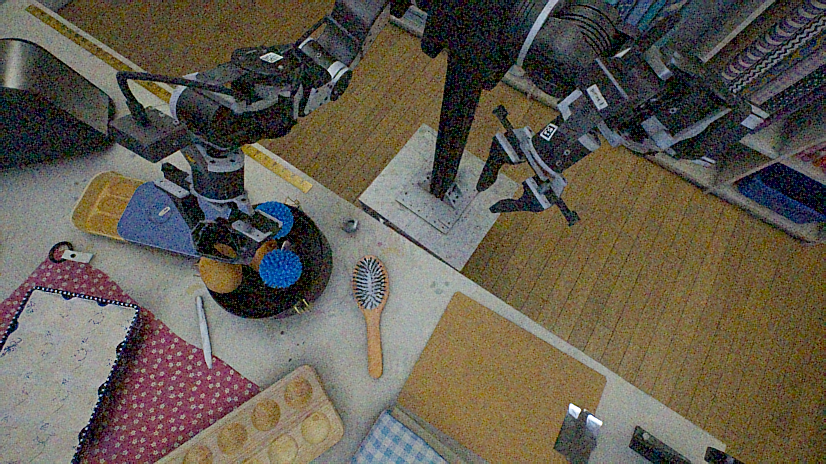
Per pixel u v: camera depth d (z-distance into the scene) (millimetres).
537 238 1598
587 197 1669
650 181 1705
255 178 679
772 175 1650
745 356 1457
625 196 1676
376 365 565
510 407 560
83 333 558
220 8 1985
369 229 652
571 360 585
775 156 1342
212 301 604
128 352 574
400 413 528
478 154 1728
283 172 683
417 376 571
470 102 639
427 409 556
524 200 398
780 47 1093
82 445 489
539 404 563
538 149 358
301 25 1960
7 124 567
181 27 1935
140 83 740
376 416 554
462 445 544
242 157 385
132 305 550
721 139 380
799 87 1143
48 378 531
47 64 580
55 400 543
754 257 1595
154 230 593
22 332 544
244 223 393
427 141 1202
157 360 571
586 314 1495
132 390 557
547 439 547
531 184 377
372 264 606
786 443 1359
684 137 370
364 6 470
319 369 574
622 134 325
